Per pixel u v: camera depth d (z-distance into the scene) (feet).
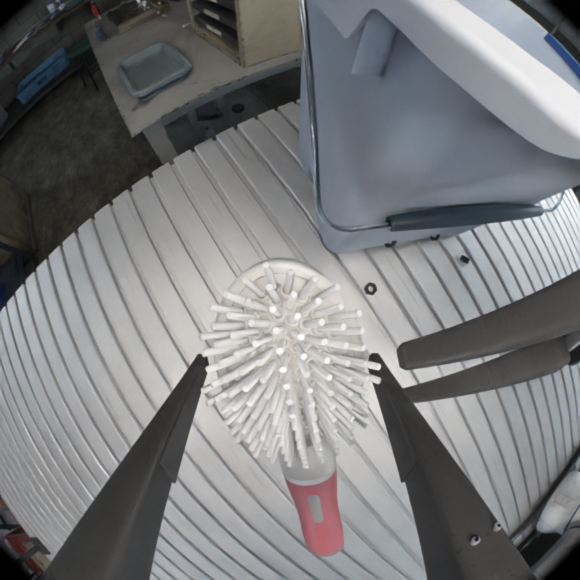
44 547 0.696
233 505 1.030
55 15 2.348
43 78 3.831
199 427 1.098
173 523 0.949
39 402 1.008
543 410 1.116
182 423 0.270
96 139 4.355
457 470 0.178
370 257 1.241
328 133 0.720
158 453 0.212
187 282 1.169
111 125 4.425
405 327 1.177
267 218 1.235
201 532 0.961
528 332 0.185
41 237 3.938
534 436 1.084
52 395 1.026
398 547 0.954
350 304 1.184
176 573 0.858
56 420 1.001
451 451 1.075
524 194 0.587
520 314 0.197
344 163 0.658
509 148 0.312
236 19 0.999
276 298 0.328
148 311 1.139
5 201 3.056
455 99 0.235
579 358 0.301
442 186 0.495
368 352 1.154
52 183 4.150
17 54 2.146
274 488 1.024
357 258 1.221
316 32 0.508
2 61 1.976
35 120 4.523
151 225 1.208
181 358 1.114
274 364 0.342
